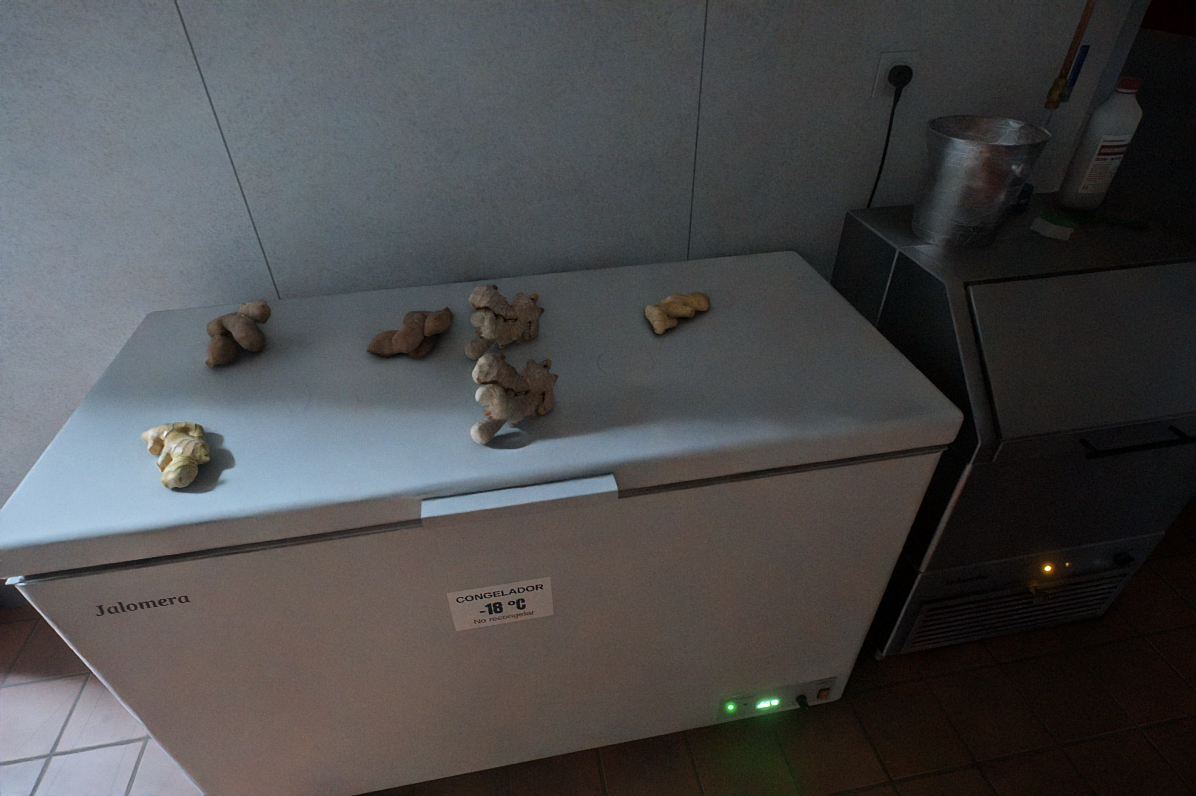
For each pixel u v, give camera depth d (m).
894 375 1.038
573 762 1.410
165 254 1.278
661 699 1.307
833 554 1.114
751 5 1.202
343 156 1.230
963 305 1.125
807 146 1.384
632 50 1.211
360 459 0.898
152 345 1.148
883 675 1.558
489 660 1.117
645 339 1.137
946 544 1.257
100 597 0.866
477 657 1.105
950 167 1.159
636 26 1.189
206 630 0.942
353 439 0.933
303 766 1.213
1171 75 2.472
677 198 1.401
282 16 1.084
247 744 1.136
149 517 0.817
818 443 0.935
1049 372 1.118
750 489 0.974
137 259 1.274
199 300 1.345
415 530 0.898
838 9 1.234
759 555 1.077
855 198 1.479
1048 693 1.516
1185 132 2.449
